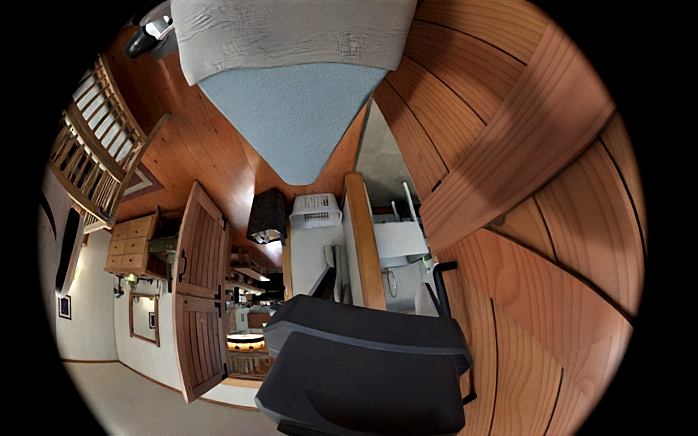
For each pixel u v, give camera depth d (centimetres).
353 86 24.2
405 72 37.6
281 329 7.8
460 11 9.5
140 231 141.8
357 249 146.1
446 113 28.6
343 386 5.3
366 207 158.7
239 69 17.2
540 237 14.3
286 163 40.4
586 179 6.0
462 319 30.3
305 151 37.8
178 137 89.6
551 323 10.3
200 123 87.9
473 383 22.9
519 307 16.3
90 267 88.9
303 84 22.8
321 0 9.0
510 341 17.5
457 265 30.9
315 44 16.1
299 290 195.1
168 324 152.4
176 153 102.0
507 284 19.0
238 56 14.9
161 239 138.3
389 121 56.1
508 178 17.6
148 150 84.2
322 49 17.1
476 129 22.4
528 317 14.3
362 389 5.2
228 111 23.9
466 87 20.6
